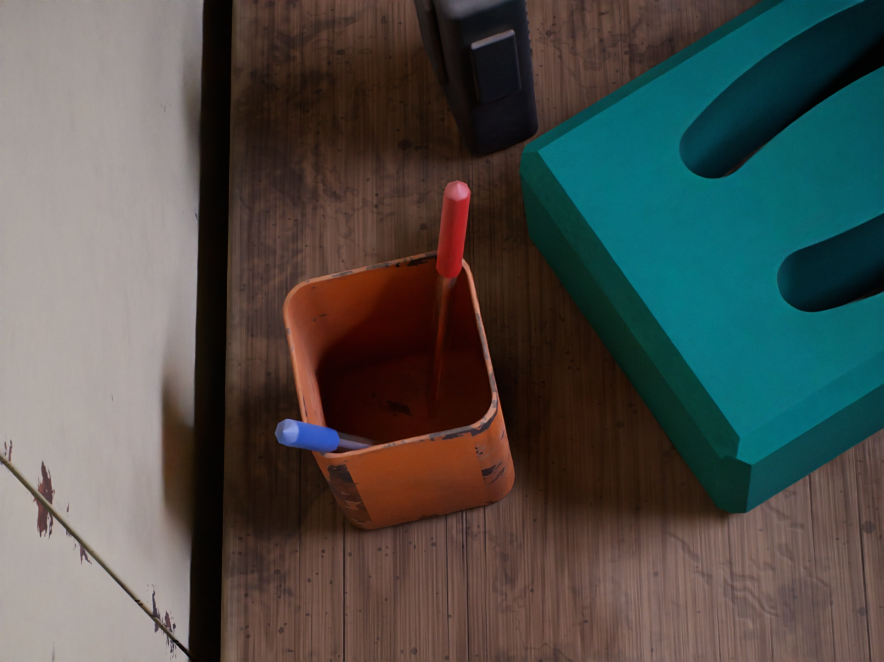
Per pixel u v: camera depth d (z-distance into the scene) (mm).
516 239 861
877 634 791
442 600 818
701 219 770
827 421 753
